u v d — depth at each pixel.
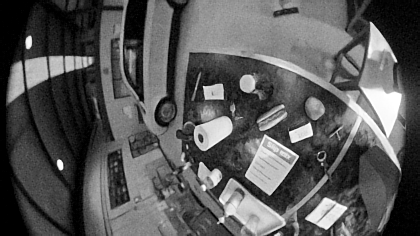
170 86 2.353
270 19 0.733
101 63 2.648
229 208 0.494
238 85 0.501
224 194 0.759
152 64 1.728
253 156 0.513
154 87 1.991
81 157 2.434
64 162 1.197
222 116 0.610
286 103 0.341
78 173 1.840
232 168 0.647
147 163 4.126
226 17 1.120
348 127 0.127
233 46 1.195
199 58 0.666
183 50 2.031
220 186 0.783
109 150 3.817
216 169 0.695
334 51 0.321
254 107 0.461
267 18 0.753
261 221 0.509
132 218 2.091
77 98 2.886
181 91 2.404
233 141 0.601
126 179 3.109
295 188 0.337
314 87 0.233
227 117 0.593
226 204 0.522
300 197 0.312
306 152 0.293
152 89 1.971
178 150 3.299
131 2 0.914
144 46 1.457
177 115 2.810
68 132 1.813
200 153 0.897
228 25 1.144
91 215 1.305
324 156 0.224
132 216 2.143
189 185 3.329
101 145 3.743
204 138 0.449
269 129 0.422
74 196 1.110
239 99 0.515
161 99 2.244
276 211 0.423
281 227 0.390
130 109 4.742
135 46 1.401
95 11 1.334
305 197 0.289
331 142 0.197
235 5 0.957
